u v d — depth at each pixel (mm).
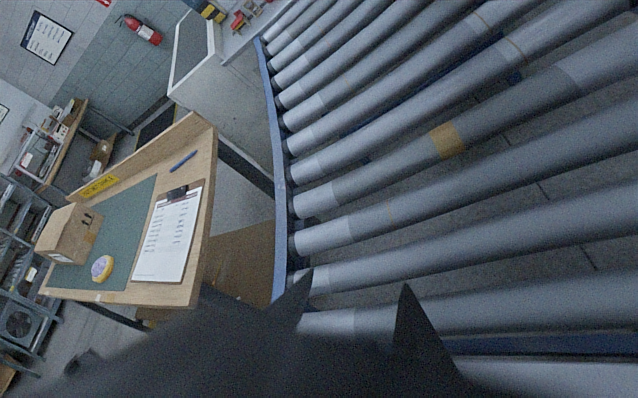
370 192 267
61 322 2481
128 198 1131
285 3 673
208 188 703
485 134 111
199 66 1000
